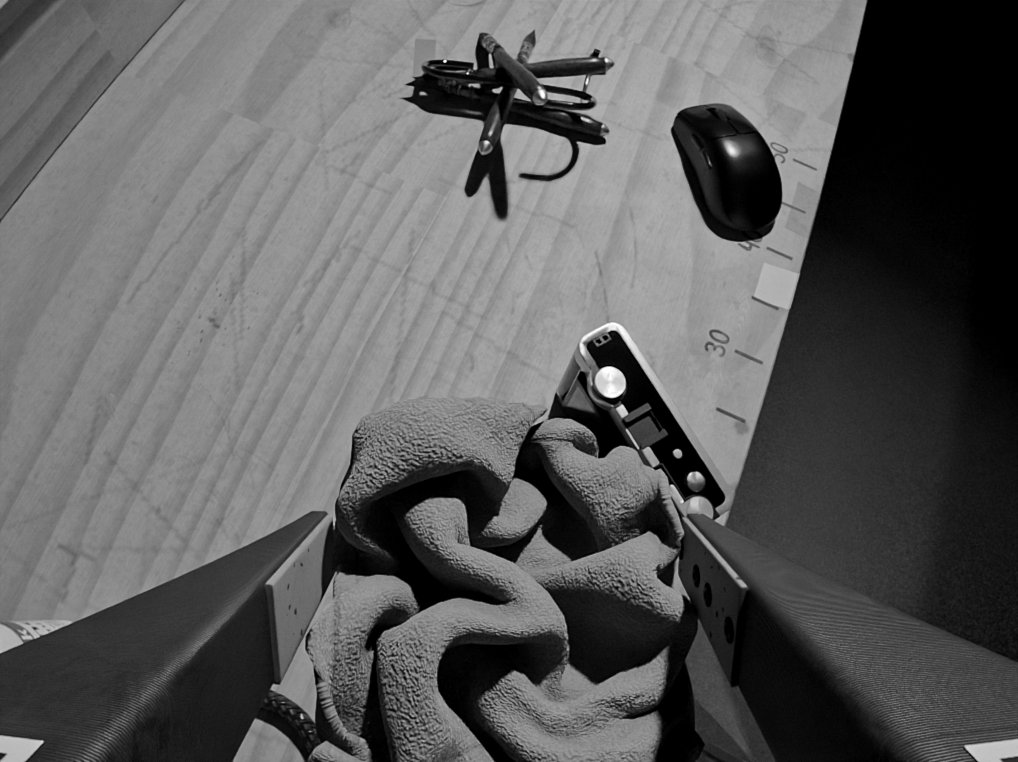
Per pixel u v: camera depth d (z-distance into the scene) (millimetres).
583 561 126
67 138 486
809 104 555
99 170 478
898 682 67
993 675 67
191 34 528
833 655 74
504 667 114
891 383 1417
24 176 461
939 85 1745
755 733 1160
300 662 381
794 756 78
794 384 1396
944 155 1656
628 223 498
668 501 129
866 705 64
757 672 91
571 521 143
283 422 427
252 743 364
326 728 105
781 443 1350
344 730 106
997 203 1621
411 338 453
